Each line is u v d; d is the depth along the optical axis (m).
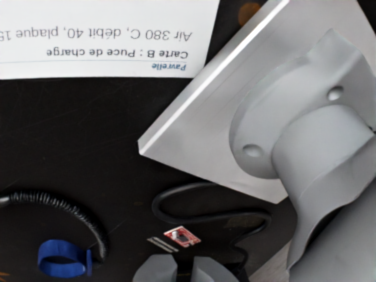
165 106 0.178
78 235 0.253
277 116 0.161
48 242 0.248
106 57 0.146
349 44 0.137
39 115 0.158
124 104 0.169
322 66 0.149
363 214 0.105
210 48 0.159
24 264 0.277
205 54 0.160
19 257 0.264
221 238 0.324
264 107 0.162
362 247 0.101
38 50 0.132
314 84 0.150
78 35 0.134
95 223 0.231
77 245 0.266
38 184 0.195
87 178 0.203
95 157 0.191
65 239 0.254
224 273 0.185
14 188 0.192
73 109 0.162
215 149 0.194
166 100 0.175
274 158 0.173
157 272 0.177
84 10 0.127
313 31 0.150
